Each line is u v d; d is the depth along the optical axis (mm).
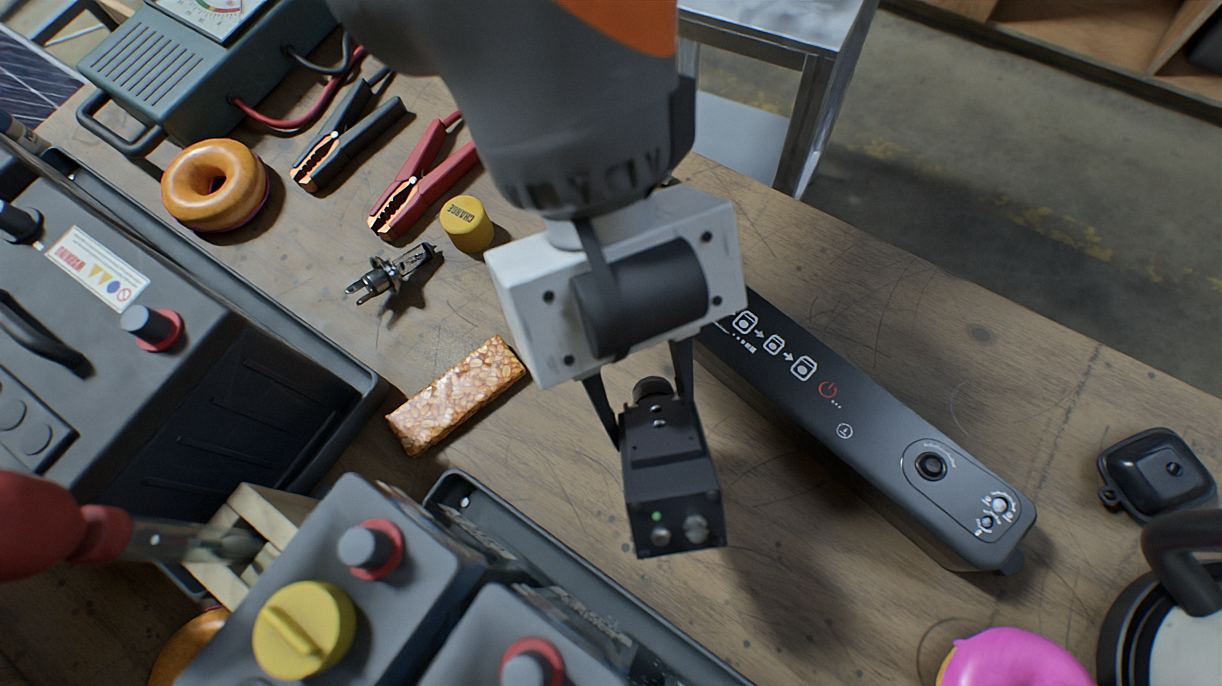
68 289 389
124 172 658
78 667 476
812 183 1577
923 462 418
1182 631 367
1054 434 462
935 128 1597
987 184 1522
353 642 276
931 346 496
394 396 531
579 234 291
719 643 435
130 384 360
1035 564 432
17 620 495
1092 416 464
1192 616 367
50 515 247
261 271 593
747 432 487
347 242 594
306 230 605
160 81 607
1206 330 1338
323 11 672
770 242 546
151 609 487
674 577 454
